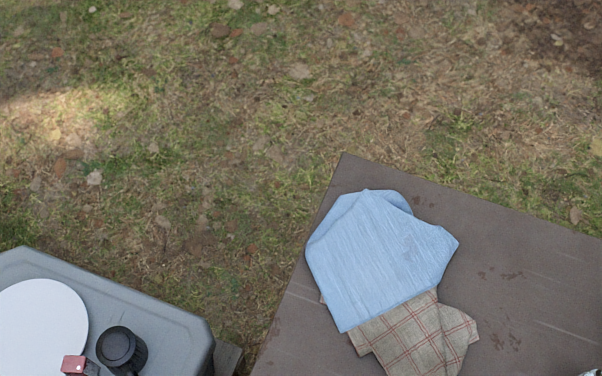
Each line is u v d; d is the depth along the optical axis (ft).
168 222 6.788
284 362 3.333
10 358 4.569
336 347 3.370
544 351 3.360
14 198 6.946
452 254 3.579
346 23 8.183
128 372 4.254
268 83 7.707
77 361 4.206
